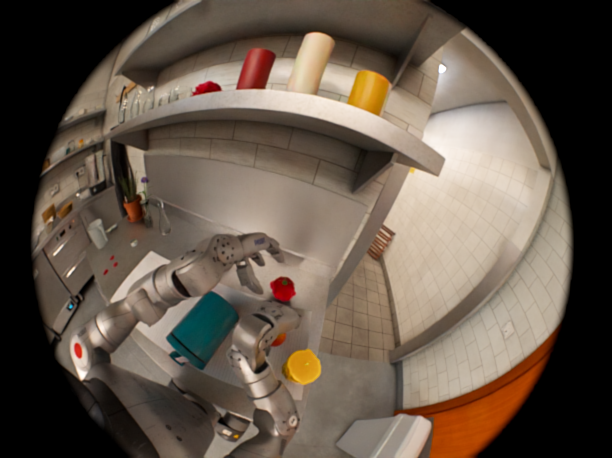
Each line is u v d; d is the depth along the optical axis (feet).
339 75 0.789
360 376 3.291
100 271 0.796
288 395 0.597
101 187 1.715
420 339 3.006
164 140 1.391
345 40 0.512
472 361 1.239
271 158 1.385
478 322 1.605
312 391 2.815
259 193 1.607
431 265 4.088
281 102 0.450
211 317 0.905
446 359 1.991
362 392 2.879
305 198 1.529
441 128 3.946
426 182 5.306
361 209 1.451
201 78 0.860
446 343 2.271
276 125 1.185
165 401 0.306
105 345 0.199
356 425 1.927
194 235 1.921
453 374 1.521
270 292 1.628
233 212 1.824
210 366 0.862
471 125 2.045
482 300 1.586
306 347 1.248
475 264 2.248
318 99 0.421
